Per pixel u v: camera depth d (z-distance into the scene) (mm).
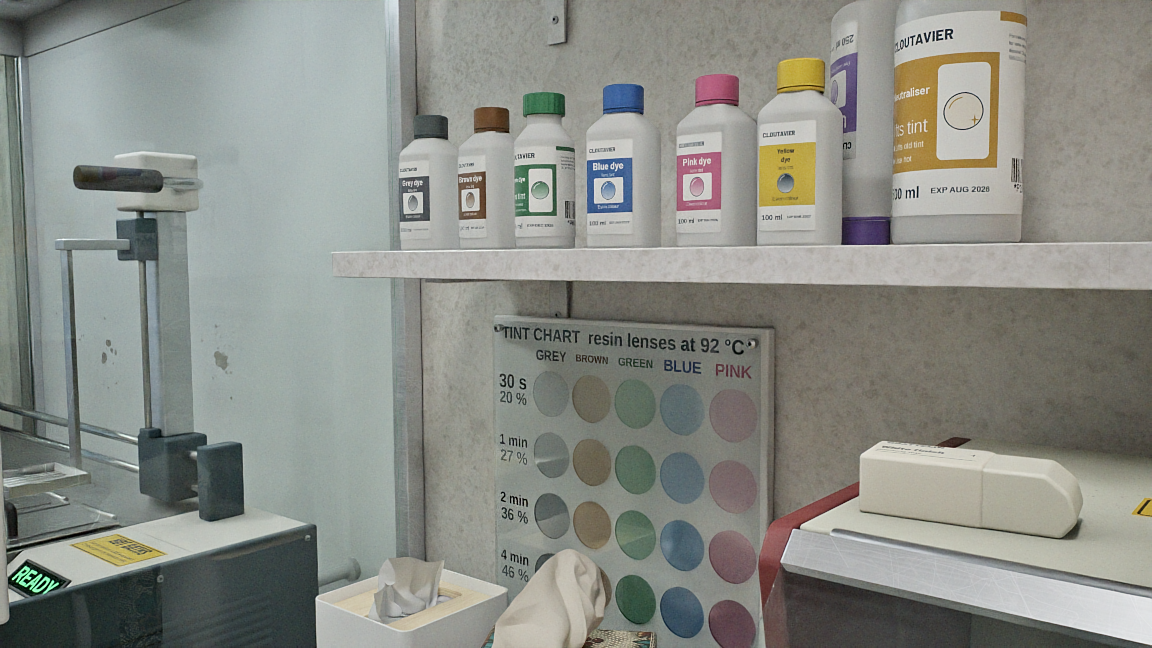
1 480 640
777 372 770
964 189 530
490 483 992
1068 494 376
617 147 665
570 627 736
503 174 769
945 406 685
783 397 768
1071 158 623
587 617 750
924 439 696
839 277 519
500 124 776
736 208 636
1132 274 429
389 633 788
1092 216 617
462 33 979
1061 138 626
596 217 678
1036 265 454
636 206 666
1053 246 449
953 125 530
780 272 541
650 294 846
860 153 614
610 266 620
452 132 998
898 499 410
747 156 643
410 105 1019
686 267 582
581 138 886
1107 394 617
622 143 663
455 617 819
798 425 761
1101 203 613
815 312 745
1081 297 624
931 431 692
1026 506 383
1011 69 528
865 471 417
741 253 557
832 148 588
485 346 985
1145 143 595
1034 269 455
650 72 832
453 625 818
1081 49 615
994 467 392
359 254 788
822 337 743
